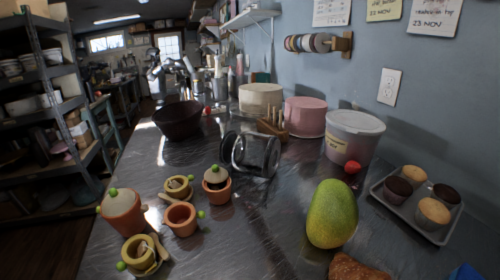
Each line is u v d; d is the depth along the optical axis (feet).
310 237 0.769
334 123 1.358
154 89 4.758
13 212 2.945
